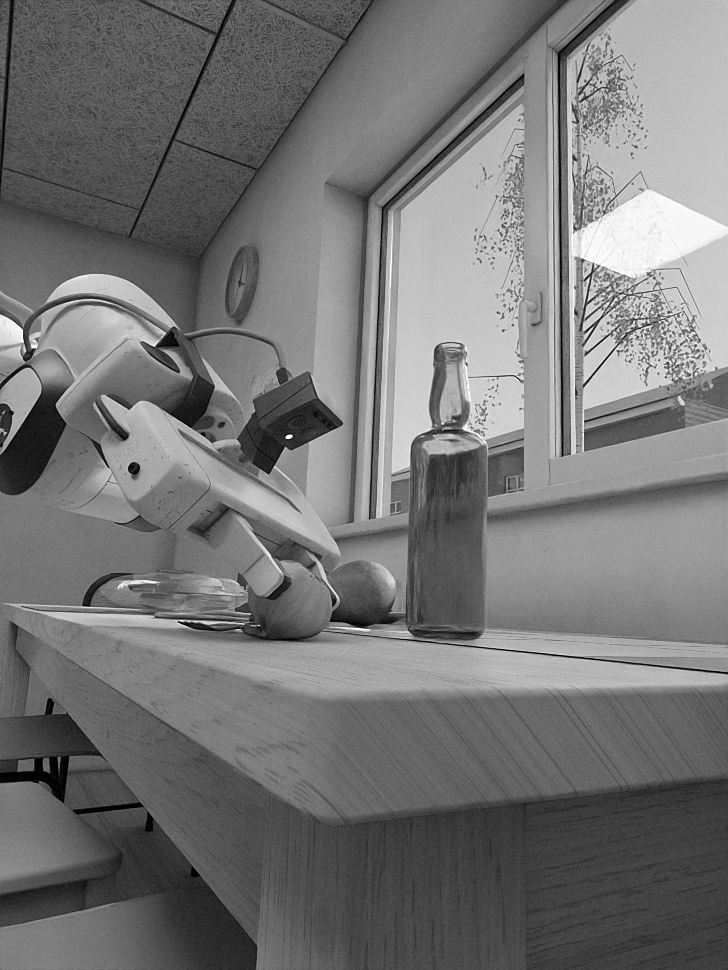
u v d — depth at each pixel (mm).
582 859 237
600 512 1087
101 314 487
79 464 500
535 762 182
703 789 271
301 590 385
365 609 759
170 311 3608
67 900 812
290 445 458
